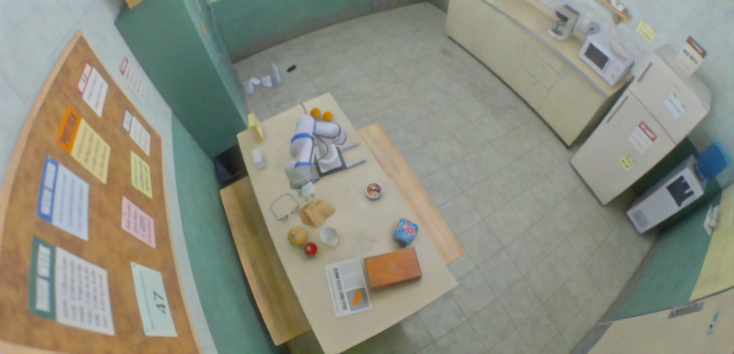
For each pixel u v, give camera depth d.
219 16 2.832
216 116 1.985
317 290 1.370
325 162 1.615
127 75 1.090
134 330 0.563
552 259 2.100
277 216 1.571
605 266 2.015
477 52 3.173
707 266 0.908
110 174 0.754
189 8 1.285
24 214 0.302
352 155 1.756
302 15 3.471
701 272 0.938
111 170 0.767
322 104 1.981
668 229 1.923
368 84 3.127
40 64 0.404
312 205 1.533
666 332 0.890
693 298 0.858
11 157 0.280
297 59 3.434
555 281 2.006
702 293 0.800
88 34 0.713
